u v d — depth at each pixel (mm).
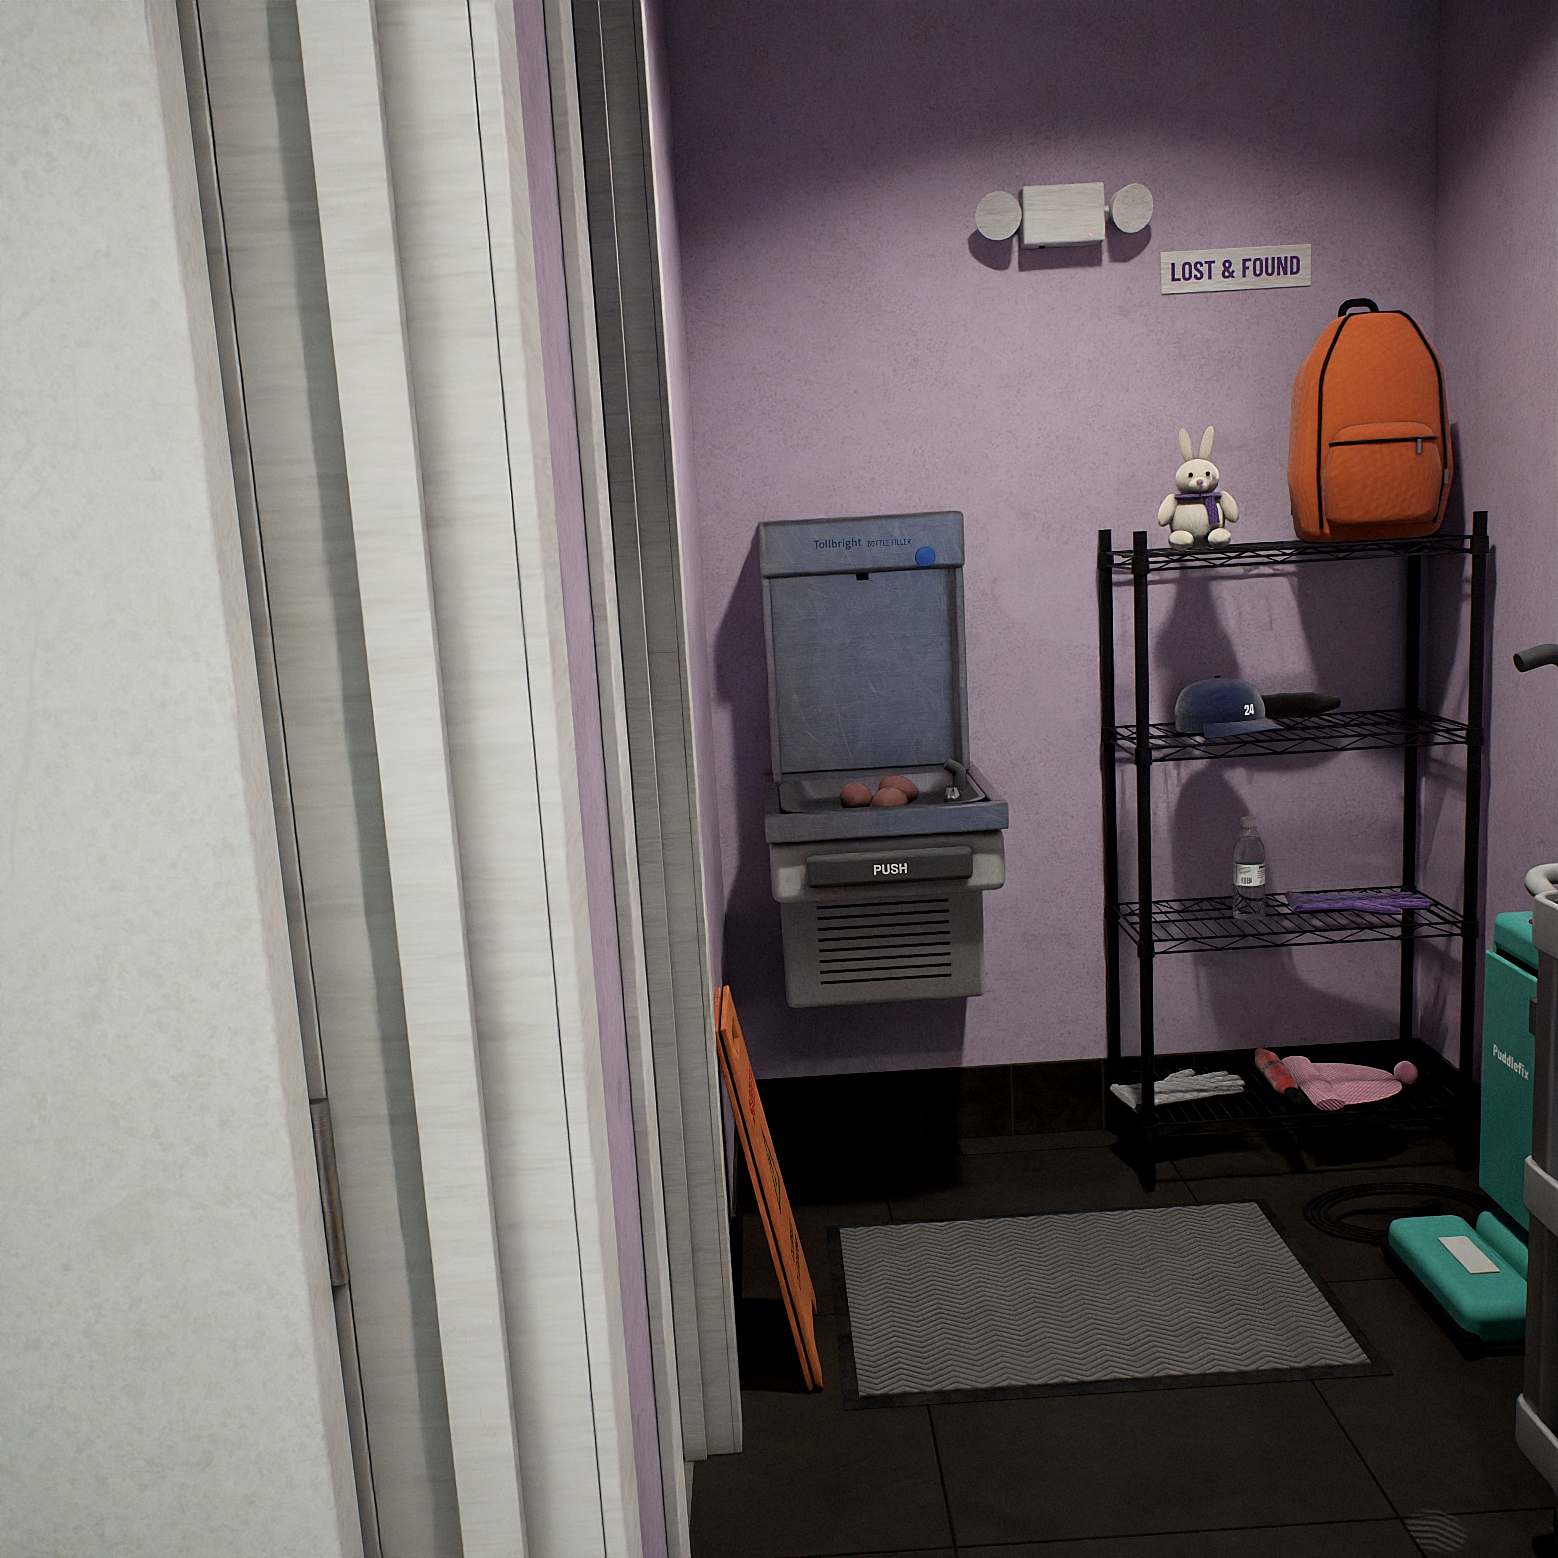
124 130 618
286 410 689
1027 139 2888
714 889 2704
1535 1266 1850
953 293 2936
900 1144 3233
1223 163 2904
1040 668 3072
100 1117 689
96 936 675
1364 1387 2275
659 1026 2072
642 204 1890
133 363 634
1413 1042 3226
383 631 696
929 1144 3224
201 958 681
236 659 670
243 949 682
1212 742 3107
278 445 692
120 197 622
